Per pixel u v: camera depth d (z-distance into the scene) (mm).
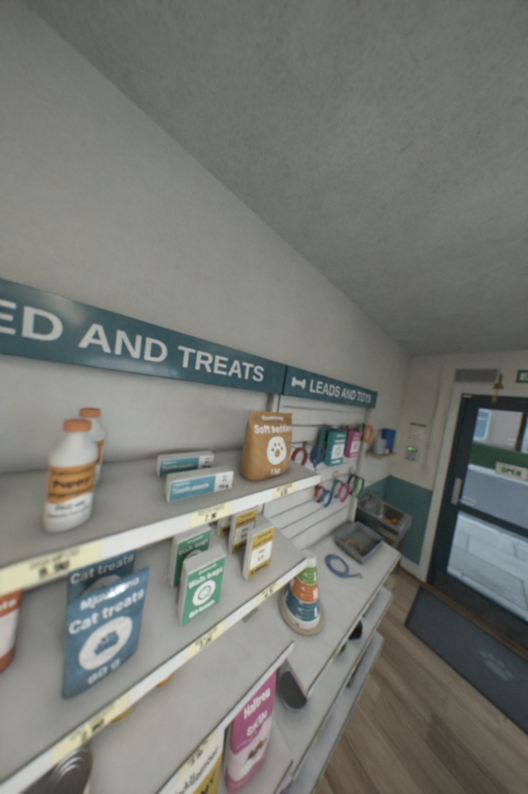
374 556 1244
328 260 917
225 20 354
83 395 464
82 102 427
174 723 471
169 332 518
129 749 431
